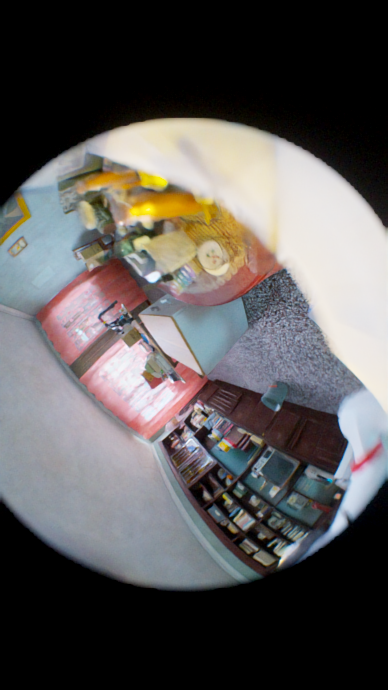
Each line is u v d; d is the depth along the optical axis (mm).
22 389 773
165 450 2516
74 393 2022
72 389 2045
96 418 2131
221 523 774
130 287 2722
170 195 158
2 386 444
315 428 1011
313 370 997
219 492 1261
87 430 1596
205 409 2929
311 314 361
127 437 2595
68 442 1032
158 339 1507
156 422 3272
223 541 456
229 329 1219
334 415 911
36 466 365
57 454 728
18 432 410
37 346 1549
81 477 757
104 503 652
